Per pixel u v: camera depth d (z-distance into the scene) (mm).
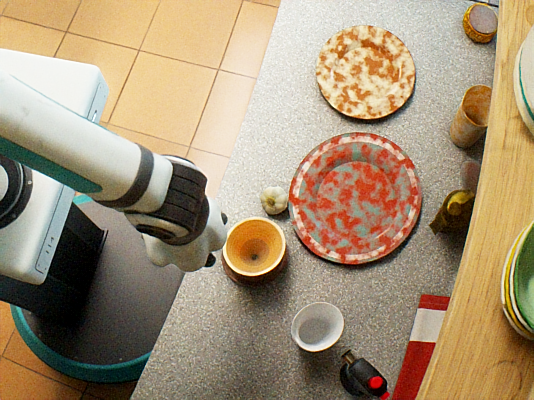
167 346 923
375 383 677
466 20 1078
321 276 927
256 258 975
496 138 611
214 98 2146
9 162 862
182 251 683
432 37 1109
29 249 786
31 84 925
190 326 935
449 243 889
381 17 1162
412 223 915
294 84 1134
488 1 1092
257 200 1032
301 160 1051
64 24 2459
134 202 557
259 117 1116
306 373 838
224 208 1039
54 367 1563
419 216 934
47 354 1550
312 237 954
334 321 818
